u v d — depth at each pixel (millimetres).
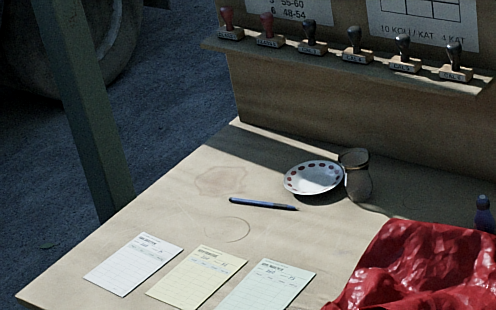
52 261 3236
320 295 1653
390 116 1893
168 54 4346
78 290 1774
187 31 4506
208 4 4718
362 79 1769
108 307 1721
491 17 1646
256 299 1669
